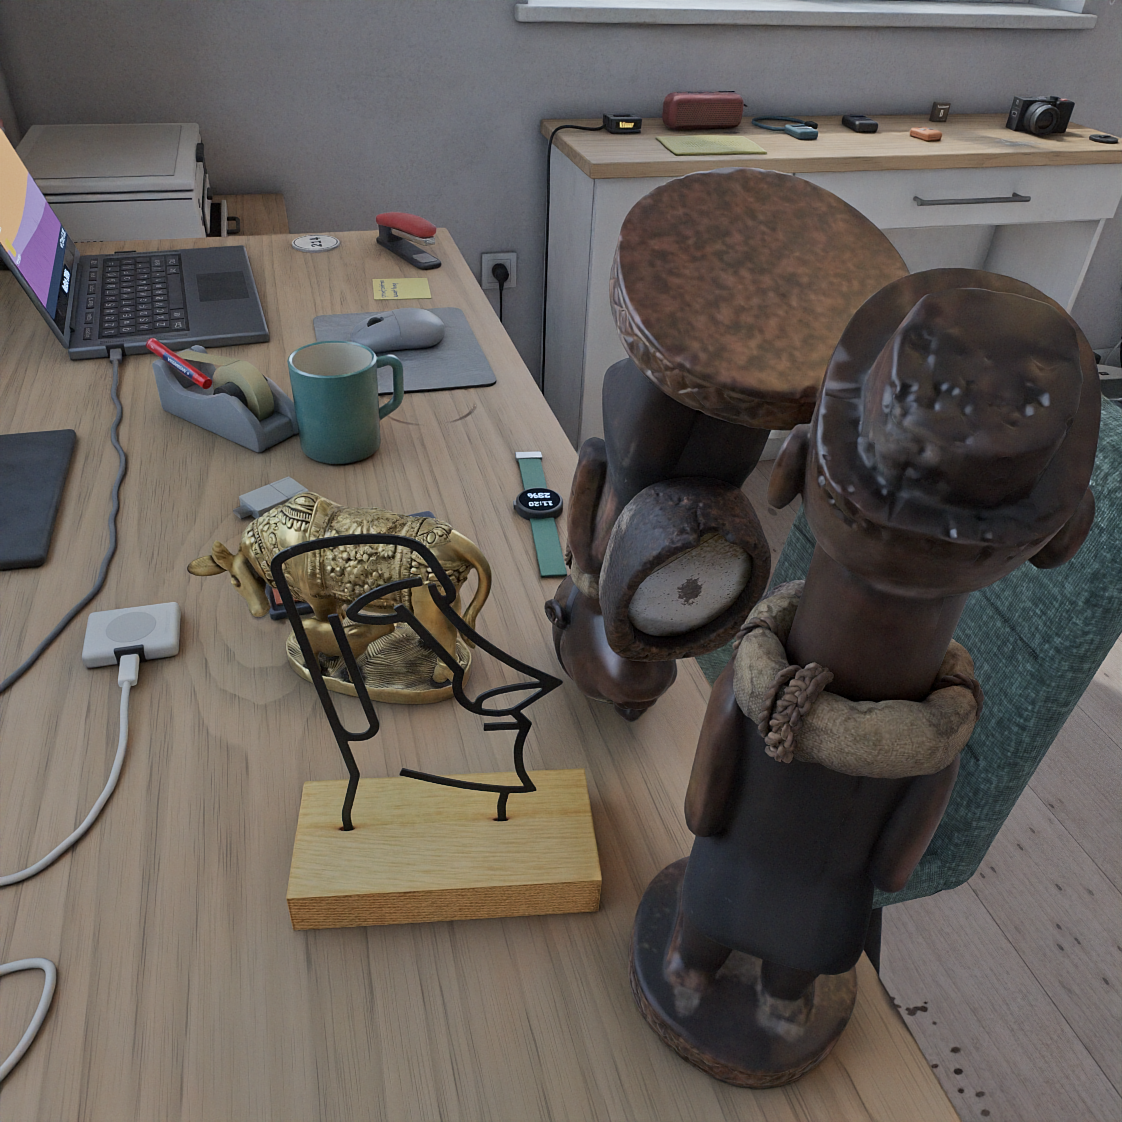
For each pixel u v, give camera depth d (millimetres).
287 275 1316
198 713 646
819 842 374
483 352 1140
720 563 461
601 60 2077
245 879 544
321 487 883
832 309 357
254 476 893
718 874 398
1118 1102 1186
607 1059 471
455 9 1943
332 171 2060
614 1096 457
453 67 2005
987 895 1421
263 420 936
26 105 1838
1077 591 764
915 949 1343
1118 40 2384
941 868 919
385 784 566
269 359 1098
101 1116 440
